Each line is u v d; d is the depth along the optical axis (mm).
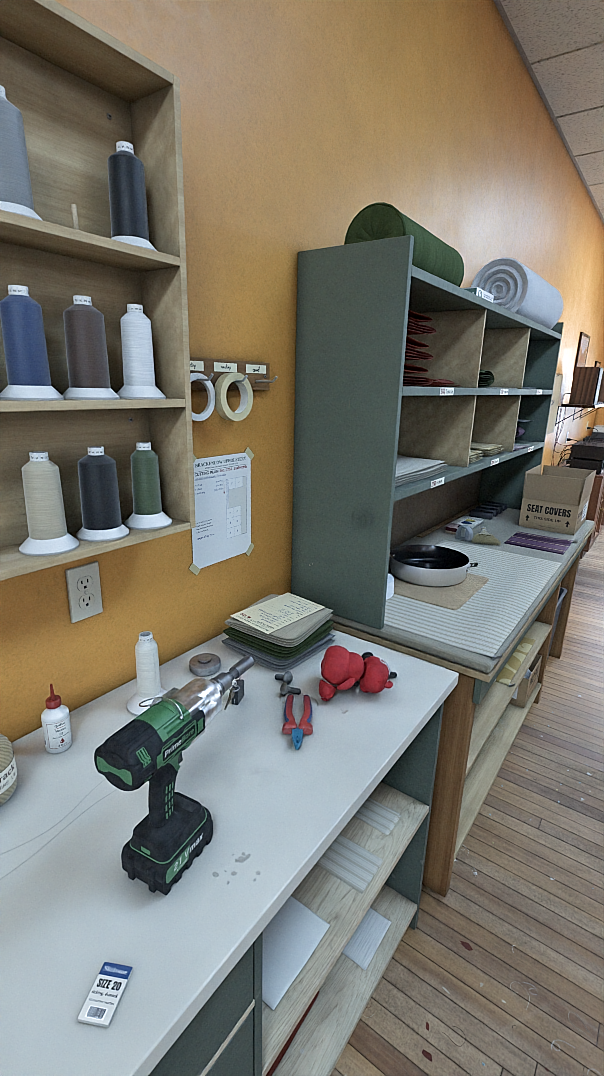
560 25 2173
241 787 879
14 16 702
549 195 3167
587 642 3212
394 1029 1256
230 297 1213
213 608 1372
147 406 931
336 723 1052
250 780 895
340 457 1434
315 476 1499
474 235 2332
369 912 1431
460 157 2066
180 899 687
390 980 1360
